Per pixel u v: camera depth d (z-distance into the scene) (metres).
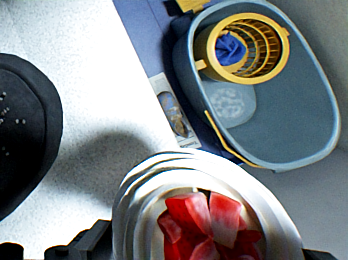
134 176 0.103
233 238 0.081
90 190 0.186
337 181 0.591
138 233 0.088
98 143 0.187
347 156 0.657
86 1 0.193
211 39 0.643
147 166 0.103
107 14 0.189
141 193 0.094
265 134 0.754
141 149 0.180
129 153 0.182
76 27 0.194
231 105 0.871
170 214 0.086
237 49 0.717
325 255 0.080
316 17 0.597
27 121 0.154
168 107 0.869
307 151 0.622
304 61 0.636
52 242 0.190
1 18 0.207
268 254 0.082
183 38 0.780
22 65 0.156
